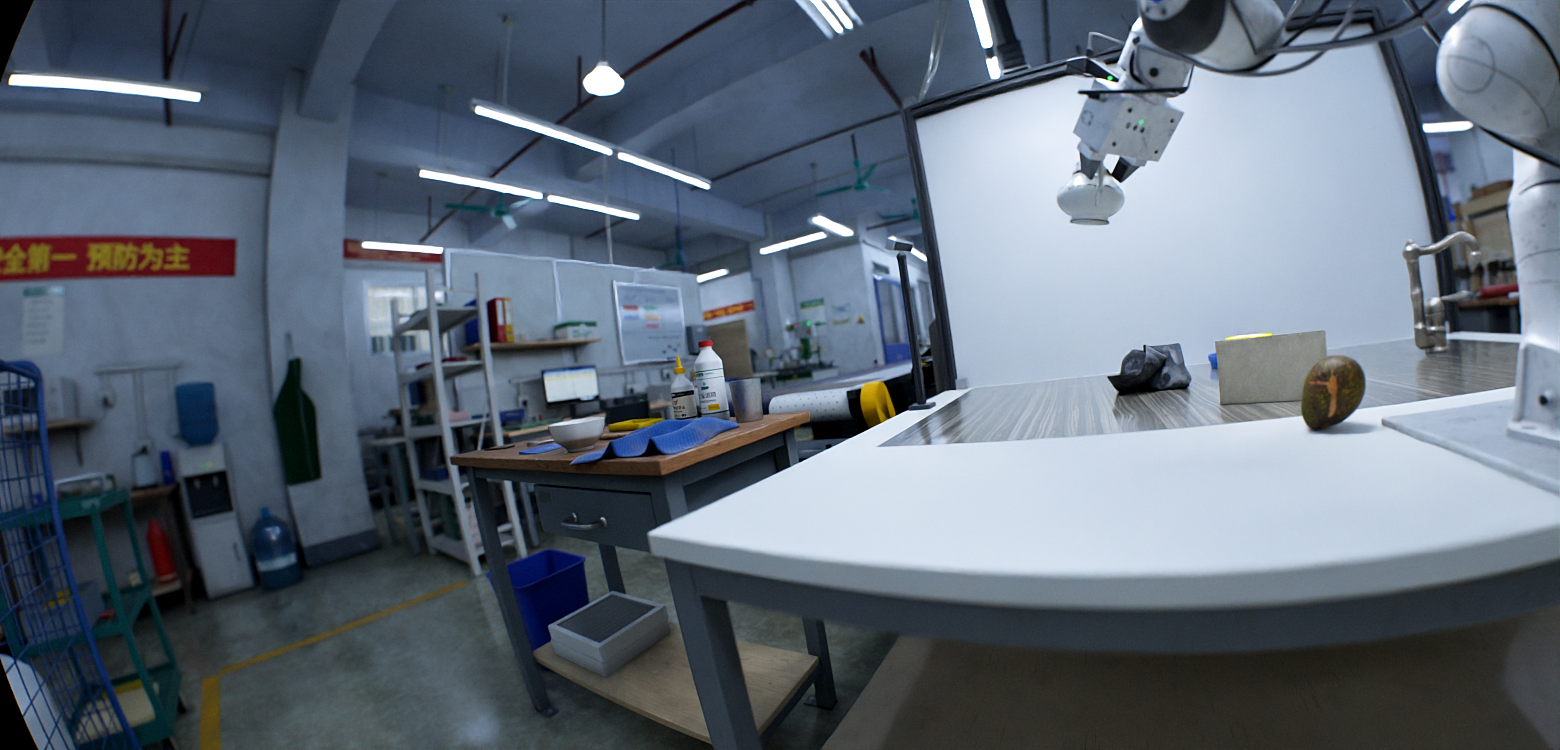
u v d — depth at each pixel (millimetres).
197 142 1619
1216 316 1169
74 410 931
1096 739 591
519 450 1022
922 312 11549
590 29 2917
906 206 8850
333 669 1134
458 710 1043
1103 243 1319
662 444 733
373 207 4481
